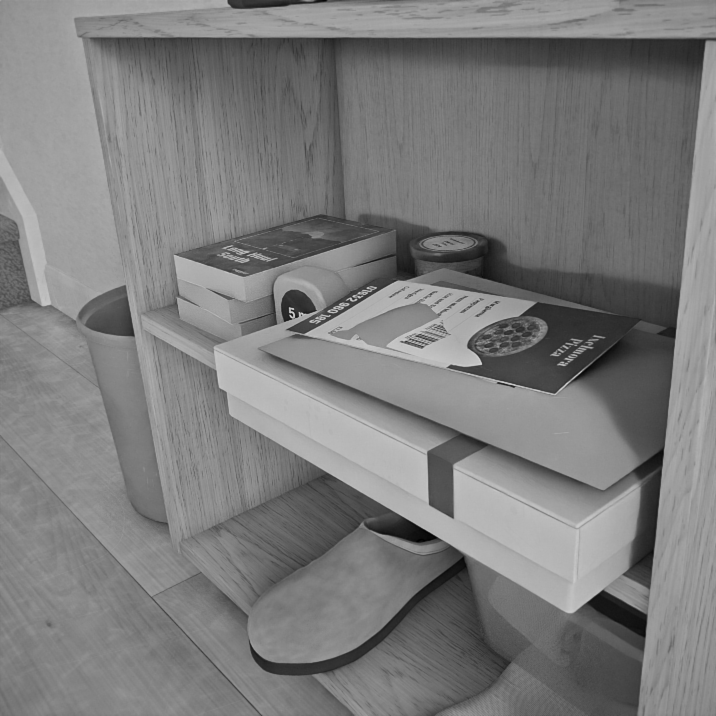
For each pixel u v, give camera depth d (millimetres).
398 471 464
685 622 406
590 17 338
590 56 645
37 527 1099
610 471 390
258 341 592
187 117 796
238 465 952
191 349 751
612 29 332
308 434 526
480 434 432
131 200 783
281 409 542
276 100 851
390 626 774
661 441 412
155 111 774
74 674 853
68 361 1611
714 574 413
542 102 693
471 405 458
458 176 793
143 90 762
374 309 584
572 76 663
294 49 848
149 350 839
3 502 1160
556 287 740
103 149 764
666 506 384
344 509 969
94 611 940
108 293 1125
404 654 752
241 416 595
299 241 783
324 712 789
